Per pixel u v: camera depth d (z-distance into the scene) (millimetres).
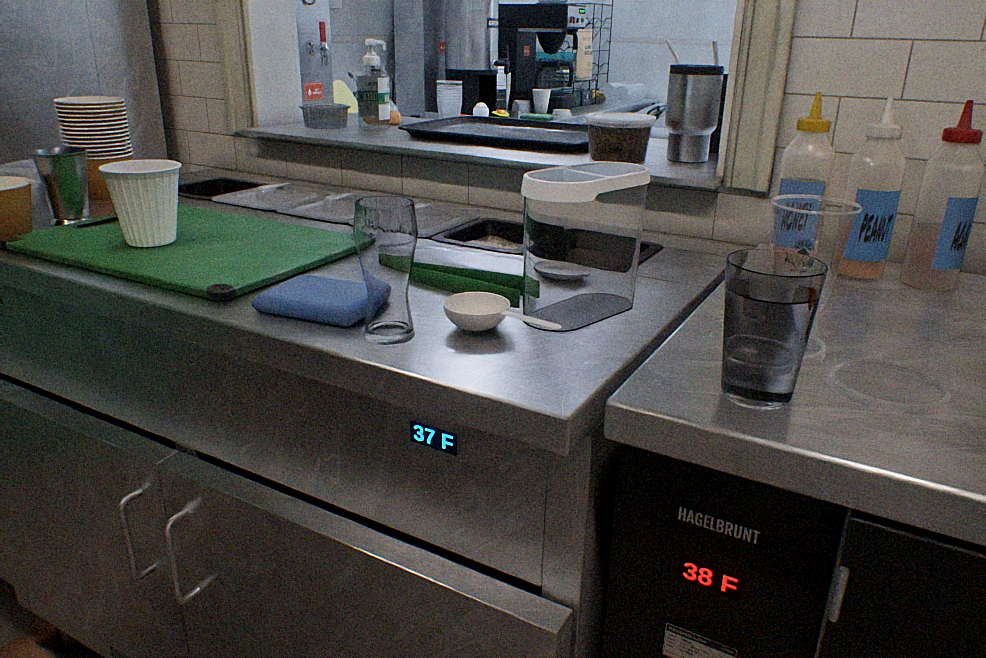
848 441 599
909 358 756
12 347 1211
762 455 602
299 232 1159
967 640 566
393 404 825
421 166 1442
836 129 1070
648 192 1235
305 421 907
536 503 767
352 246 1095
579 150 1401
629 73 4612
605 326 849
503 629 782
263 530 942
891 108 934
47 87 1481
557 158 1308
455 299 851
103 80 1576
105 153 1371
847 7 1018
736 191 1165
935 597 568
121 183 1015
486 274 953
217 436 1006
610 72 4669
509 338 811
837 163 1083
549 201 770
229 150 1686
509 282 940
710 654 741
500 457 772
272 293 863
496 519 801
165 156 1738
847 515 629
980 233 1022
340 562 884
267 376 917
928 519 553
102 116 1354
